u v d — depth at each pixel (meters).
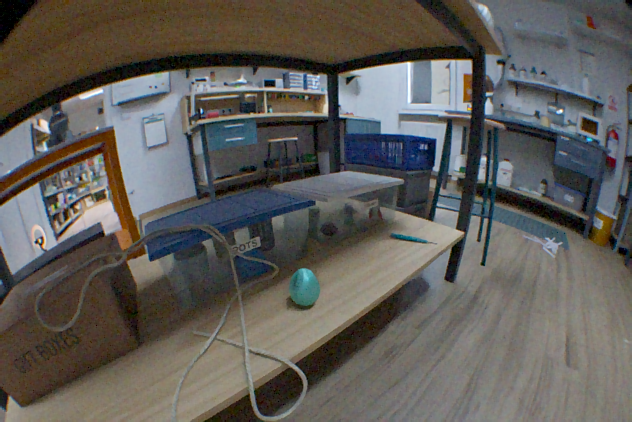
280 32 0.452
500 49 0.388
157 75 1.380
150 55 0.360
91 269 0.280
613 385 0.364
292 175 3.057
